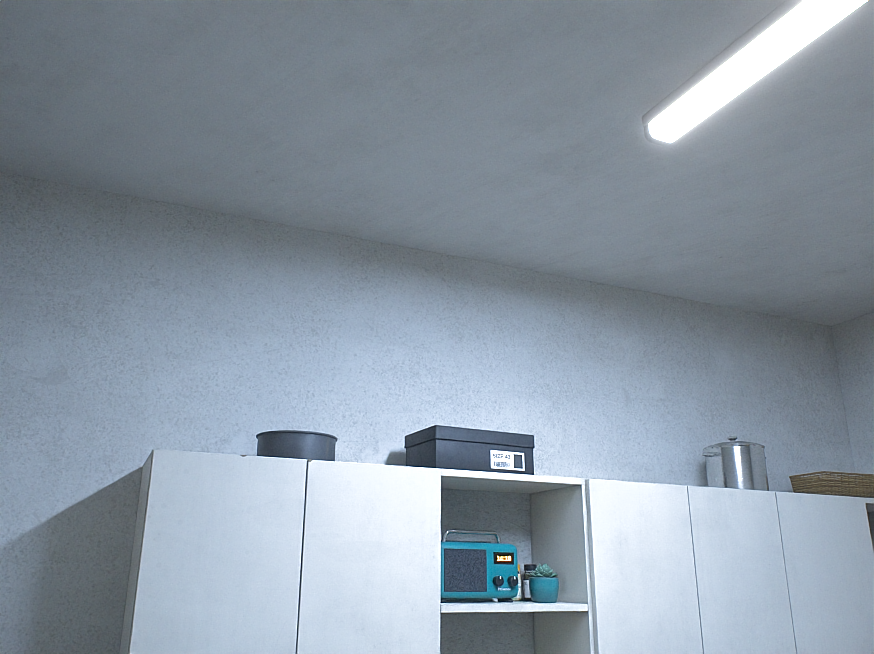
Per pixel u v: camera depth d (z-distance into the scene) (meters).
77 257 2.043
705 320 2.910
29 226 2.016
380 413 2.265
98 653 1.802
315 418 2.180
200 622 1.617
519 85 1.650
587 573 2.048
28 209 2.027
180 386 2.054
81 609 1.814
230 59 1.575
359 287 2.357
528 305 2.596
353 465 1.851
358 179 2.048
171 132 1.838
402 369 2.336
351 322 2.312
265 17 1.456
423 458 2.071
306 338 2.239
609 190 2.093
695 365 2.824
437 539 1.884
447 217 2.261
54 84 1.662
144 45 1.536
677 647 2.072
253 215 2.260
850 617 2.351
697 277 2.693
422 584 1.836
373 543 1.816
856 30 1.474
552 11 1.433
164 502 1.656
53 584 1.806
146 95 1.697
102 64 1.595
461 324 2.467
